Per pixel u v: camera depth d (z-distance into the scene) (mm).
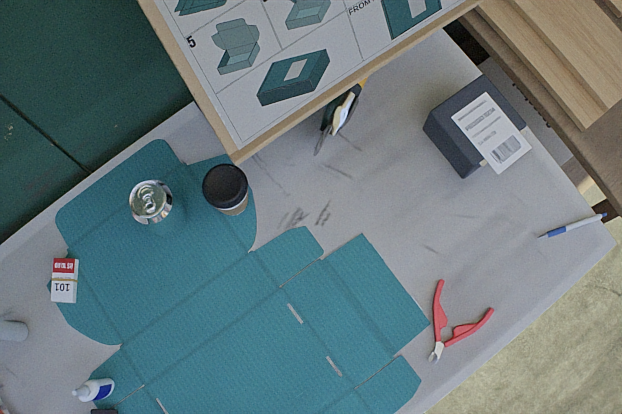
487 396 1577
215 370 857
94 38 702
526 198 925
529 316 880
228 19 641
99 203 916
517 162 939
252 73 703
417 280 894
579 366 1595
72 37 670
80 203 916
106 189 921
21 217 942
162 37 611
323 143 899
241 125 740
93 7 651
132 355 860
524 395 1577
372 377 856
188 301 881
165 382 851
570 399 1572
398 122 953
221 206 814
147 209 787
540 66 962
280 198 922
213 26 636
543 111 971
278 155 939
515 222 916
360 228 912
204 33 635
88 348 864
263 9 657
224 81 688
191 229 907
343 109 901
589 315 1630
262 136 763
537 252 904
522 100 1437
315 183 928
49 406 841
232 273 891
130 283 886
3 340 864
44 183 908
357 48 767
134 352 861
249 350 865
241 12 644
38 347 863
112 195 919
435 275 895
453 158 909
